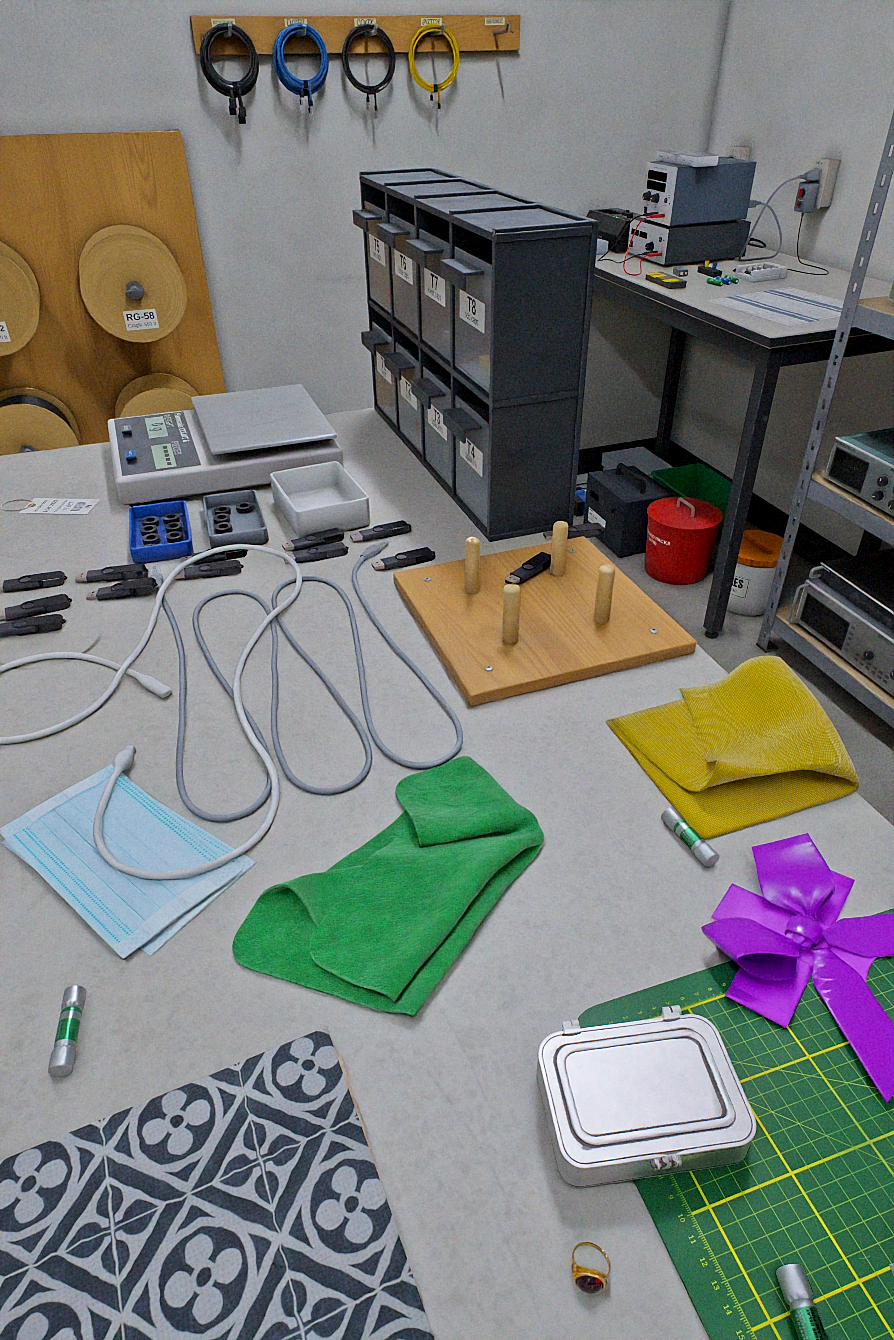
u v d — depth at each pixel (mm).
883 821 660
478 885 587
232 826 663
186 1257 428
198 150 2377
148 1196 450
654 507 2678
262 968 557
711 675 814
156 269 2304
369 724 752
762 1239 430
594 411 3269
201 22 2216
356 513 1055
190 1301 413
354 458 1254
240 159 2422
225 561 984
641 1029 491
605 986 547
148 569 992
